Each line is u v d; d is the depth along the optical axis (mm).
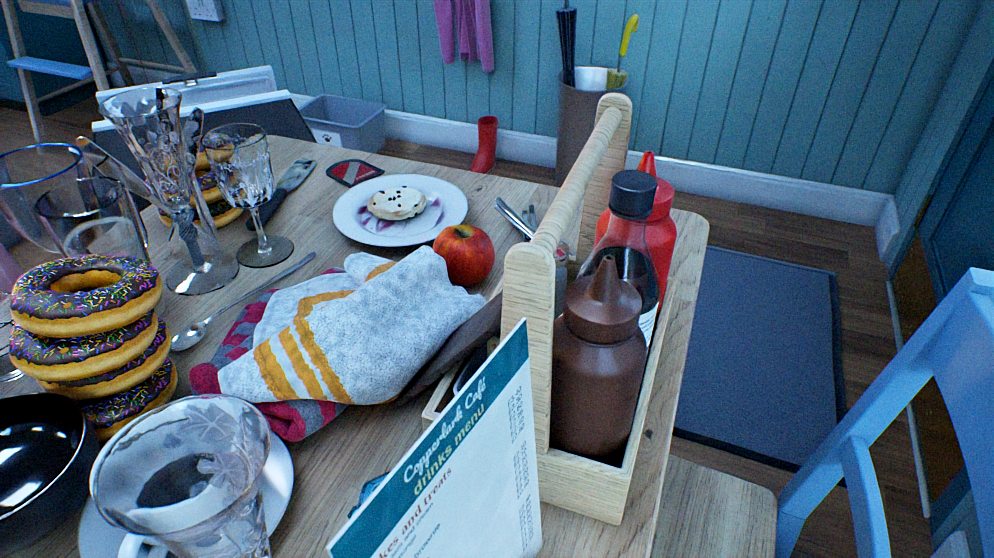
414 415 550
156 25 2801
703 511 798
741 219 2154
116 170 611
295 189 858
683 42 2015
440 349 559
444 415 277
